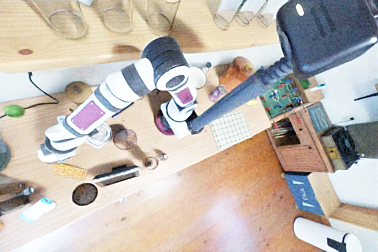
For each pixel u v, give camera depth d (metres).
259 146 2.215
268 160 2.220
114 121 0.713
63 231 1.240
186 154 0.808
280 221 2.059
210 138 0.884
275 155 2.293
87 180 0.625
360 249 1.632
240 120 0.990
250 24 0.542
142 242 1.424
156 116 0.747
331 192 1.958
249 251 1.798
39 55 0.283
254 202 1.974
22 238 0.522
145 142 0.744
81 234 1.277
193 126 0.619
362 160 1.692
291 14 0.169
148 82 0.232
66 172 0.595
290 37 0.173
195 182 1.741
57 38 0.300
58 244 1.212
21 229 0.526
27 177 0.561
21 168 0.560
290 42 0.174
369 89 1.469
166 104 0.629
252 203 1.959
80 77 0.622
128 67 0.222
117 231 1.372
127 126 0.730
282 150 2.076
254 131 1.022
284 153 2.071
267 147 2.269
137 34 0.367
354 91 1.564
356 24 0.141
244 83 0.318
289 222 2.112
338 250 1.580
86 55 0.313
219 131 0.906
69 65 0.315
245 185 1.980
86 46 0.317
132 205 1.460
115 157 0.682
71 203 0.591
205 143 0.865
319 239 1.805
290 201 2.202
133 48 0.355
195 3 0.463
